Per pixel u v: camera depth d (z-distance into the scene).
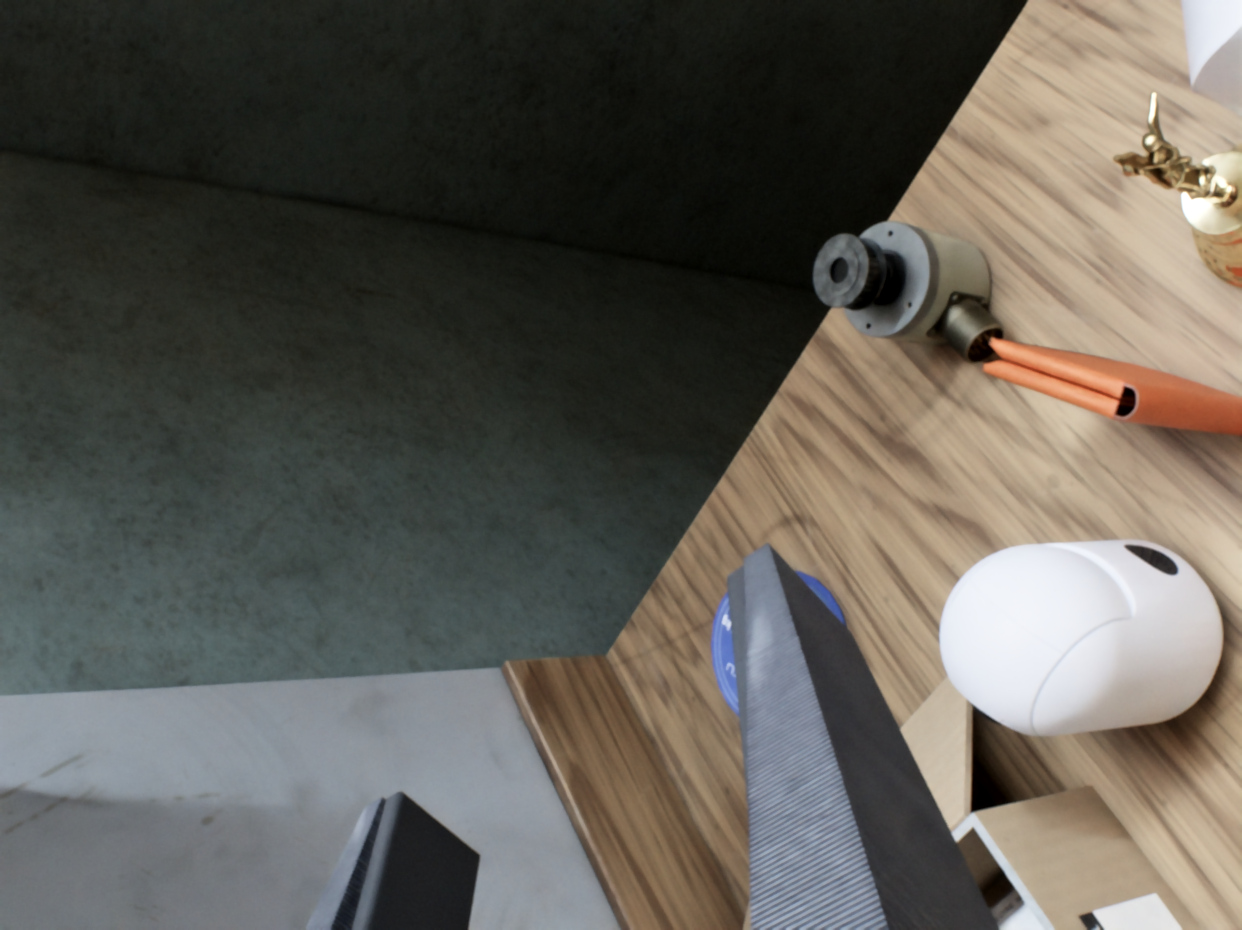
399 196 1.212
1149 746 0.496
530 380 1.091
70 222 0.968
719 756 0.717
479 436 0.987
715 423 1.180
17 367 0.809
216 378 0.896
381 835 0.093
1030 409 0.552
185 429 0.837
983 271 0.570
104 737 0.607
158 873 0.563
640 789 0.734
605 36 1.182
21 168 0.997
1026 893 0.445
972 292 0.564
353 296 1.070
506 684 0.764
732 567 0.716
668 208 1.375
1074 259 0.536
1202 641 0.450
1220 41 0.291
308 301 1.032
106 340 0.873
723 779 0.713
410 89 1.133
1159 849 0.489
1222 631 0.467
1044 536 0.543
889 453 0.621
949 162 0.597
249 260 1.041
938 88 1.419
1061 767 0.529
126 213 1.014
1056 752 0.532
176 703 0.643
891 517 0.618
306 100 1.096
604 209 1.336
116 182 1.045
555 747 0.730
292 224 1.122
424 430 0.960
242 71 1.051
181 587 0.725
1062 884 0.456
